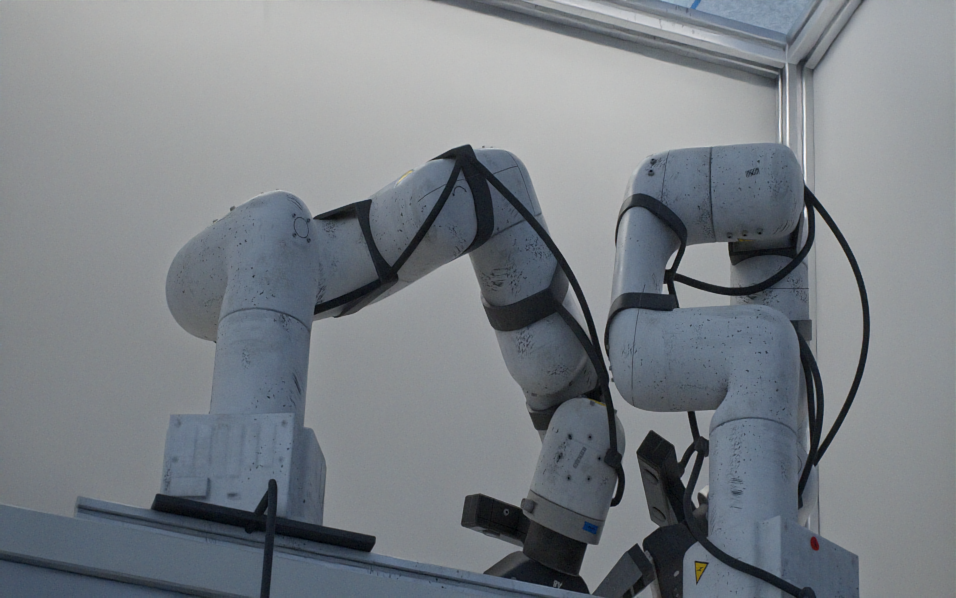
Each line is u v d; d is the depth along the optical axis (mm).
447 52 2994
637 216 2190
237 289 1932
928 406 2619
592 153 3008
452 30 3008
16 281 2695
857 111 2949
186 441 1837
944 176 2669
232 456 1826
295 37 2930
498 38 3026
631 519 2836
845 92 2997
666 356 2075
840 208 2955
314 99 2907
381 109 2932
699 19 3088
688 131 3068
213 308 2000
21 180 2743
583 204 2976
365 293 2107
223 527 1801
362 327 2814
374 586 1809
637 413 2891
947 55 2711
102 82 2823
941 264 2642
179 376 2717
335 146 2892
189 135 2834
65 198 2752
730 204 2213
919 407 2642
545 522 2153
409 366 2815
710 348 2067
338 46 2946
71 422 2655
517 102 3000
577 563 2172
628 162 3020
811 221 2278
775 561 1929
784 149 2224
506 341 2164
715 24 3094
